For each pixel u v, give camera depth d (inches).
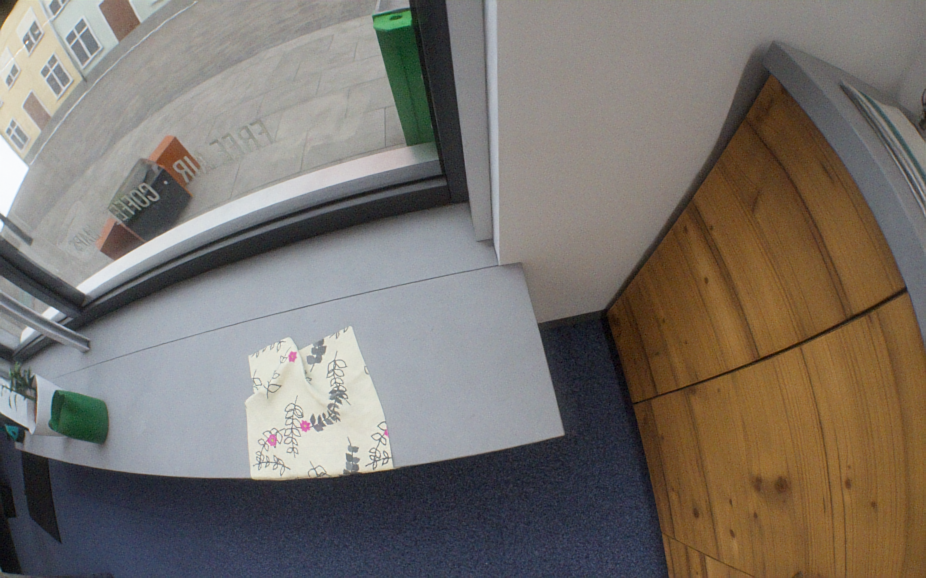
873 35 6.08
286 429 20.17
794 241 11.69
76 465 30.78
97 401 18.58
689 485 23.98
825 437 10.59
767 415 14.89
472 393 21.21
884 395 7.36
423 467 36.43
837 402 9.97
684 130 14.25
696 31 8.91
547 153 14.80
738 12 7.75
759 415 15.57
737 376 17.44
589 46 9.71
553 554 32.82
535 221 19.94
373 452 19.84
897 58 6.50
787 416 13.30
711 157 16.41
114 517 28.96
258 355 21.92
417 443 20.14
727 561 17.87
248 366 21.67
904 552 4.30
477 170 18.04
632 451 36.72
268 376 21.40
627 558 32.22
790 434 13.03
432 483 35.81
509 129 13.07
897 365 6.76
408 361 21.91
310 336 22.48
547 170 15.92
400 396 21.14
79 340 20.54
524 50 9.65
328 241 25.11
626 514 34.16
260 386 21.14
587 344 41.21
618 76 11.08
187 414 20.17
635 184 18.09
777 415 14.07
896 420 6.61
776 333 13.85
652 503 34.45
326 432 20.20
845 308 9.35
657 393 28.62
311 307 23.23
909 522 4.67
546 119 12.86
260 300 23.48
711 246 18.06
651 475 31.63
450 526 34.09
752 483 16.04
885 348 7.37
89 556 23.09
